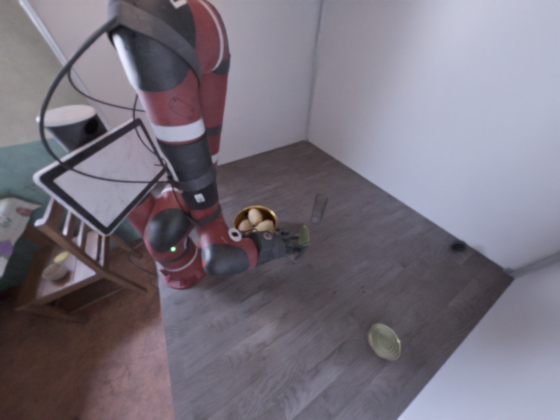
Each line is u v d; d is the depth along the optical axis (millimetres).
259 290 680
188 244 623
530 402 282
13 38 777
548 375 299
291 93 1206
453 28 613
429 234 844
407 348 553
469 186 727
